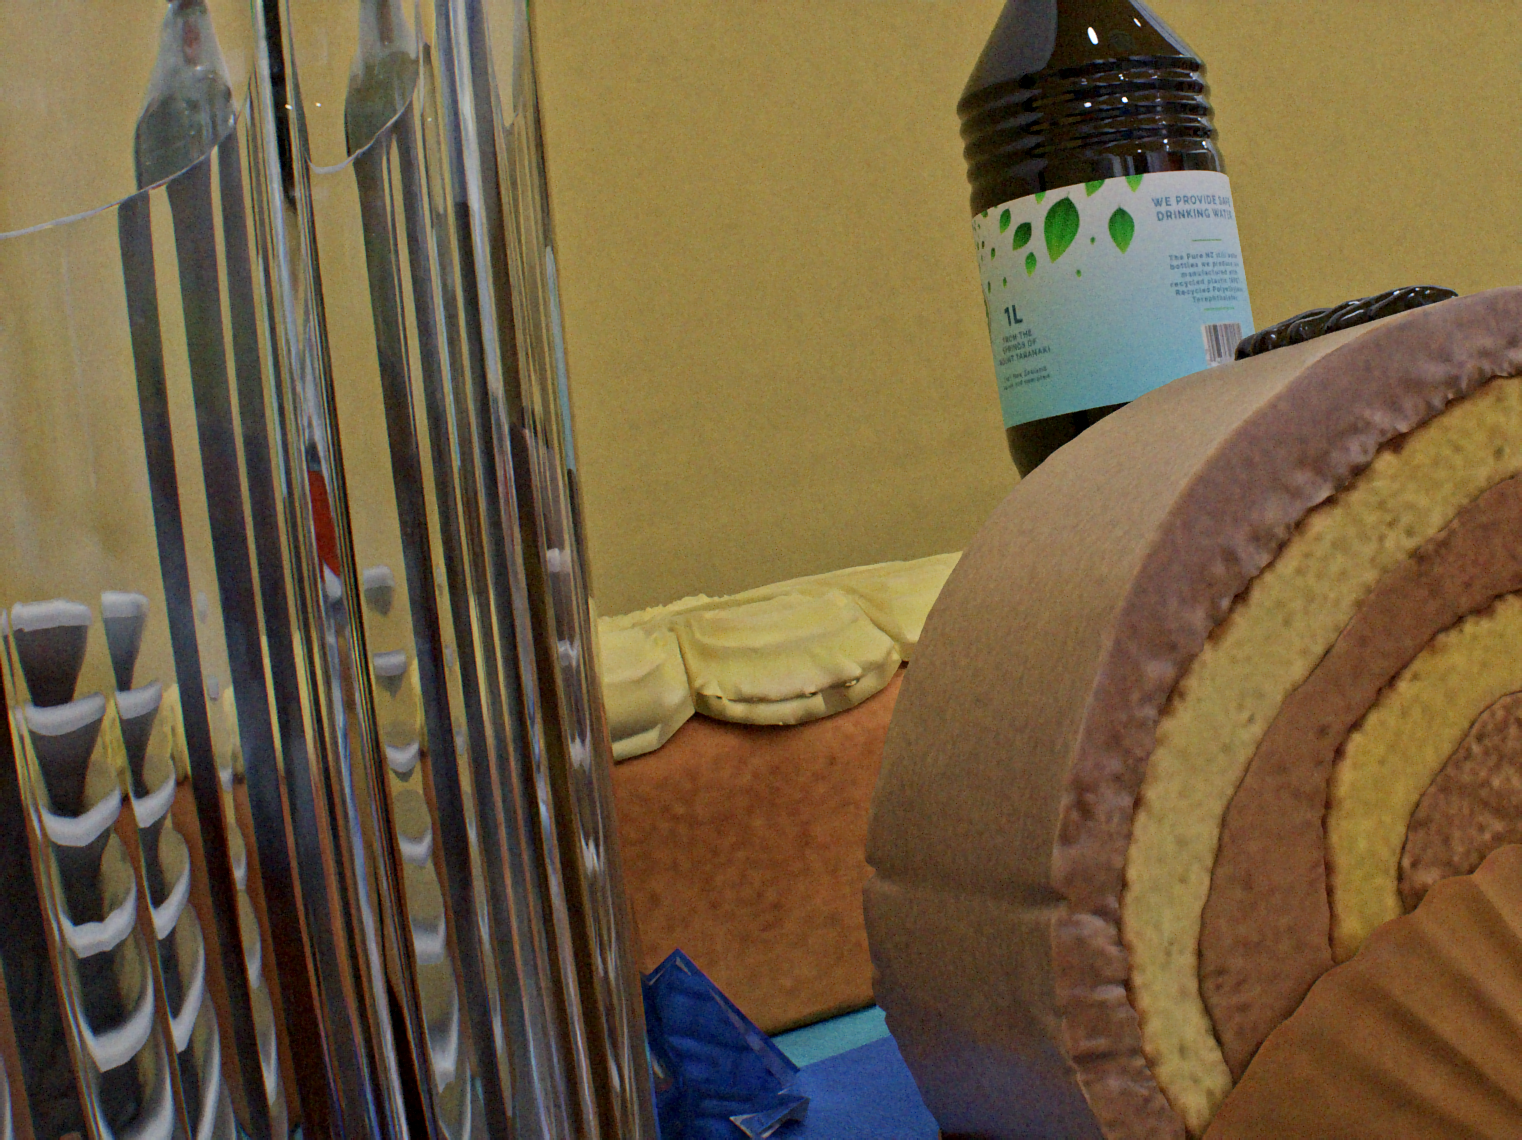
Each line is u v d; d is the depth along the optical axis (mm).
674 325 639
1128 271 516
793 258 671
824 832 287
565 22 633
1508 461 185
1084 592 173
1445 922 172
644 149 643
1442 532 181
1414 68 889
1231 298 528
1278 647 173
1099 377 514
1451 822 177
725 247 655
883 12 712
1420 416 181
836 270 681
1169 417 192
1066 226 518
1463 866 177
